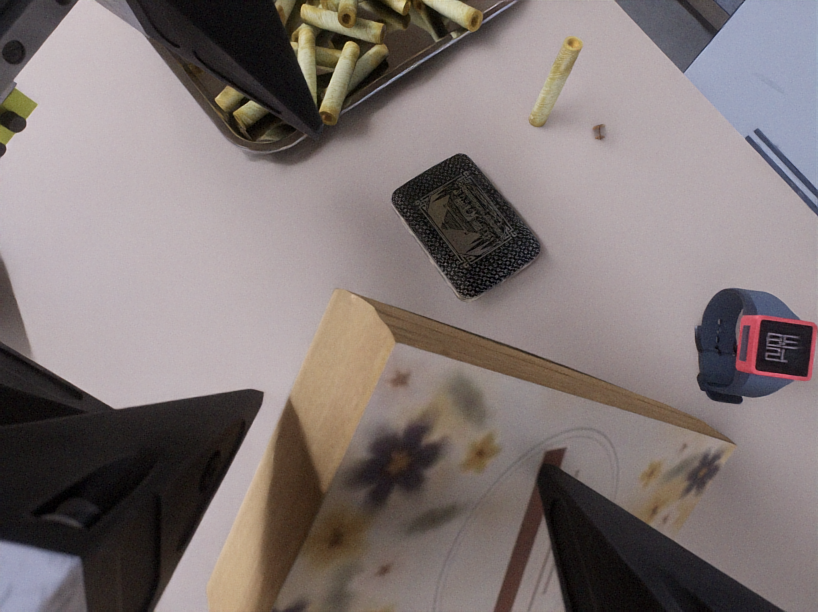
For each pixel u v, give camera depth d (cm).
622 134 35.6
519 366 10.6
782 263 32.3
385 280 31.8
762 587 26.1
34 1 9.6
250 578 10.0
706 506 27.4
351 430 8.1
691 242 32.7
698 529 27.0
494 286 30.2
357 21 34.9
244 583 10.3
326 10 35.3
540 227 33.1
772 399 29.4
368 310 9.1
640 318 31.0
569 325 30.8
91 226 33.0
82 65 37.5
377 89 34.8
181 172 34.4
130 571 5.7
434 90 36.8
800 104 46.8
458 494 10.1
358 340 9.0
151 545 6.2
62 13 10.3
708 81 54.3
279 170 34.5
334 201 33.7
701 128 35.8
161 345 30.3
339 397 9.0
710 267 32.2
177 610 25.6
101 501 5.8
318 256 32.3
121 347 30.2
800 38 43.9
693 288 31.7
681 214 33.4
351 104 34.3
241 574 10.6
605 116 36.1
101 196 33.7
